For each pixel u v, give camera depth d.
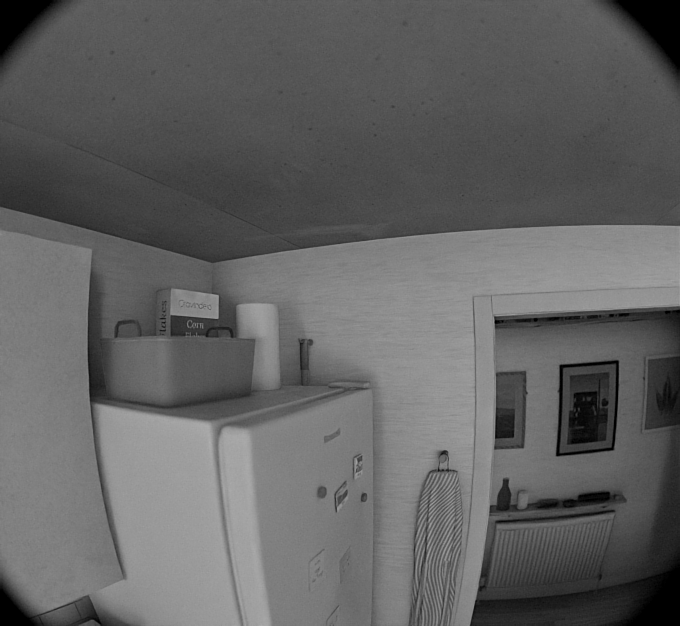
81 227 0.913
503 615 1.900
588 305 0.987
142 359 0.666
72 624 0.617
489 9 0.282
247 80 0.432
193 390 0.710
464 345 1.134
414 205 0.938
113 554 0.592
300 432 0.656
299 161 0.693
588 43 0.288
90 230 0.946
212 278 1.495
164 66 0.370
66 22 0.230
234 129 0.558
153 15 0.273
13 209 0.681
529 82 0.405
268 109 0.509
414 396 1.181
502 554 2.103
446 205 0.931
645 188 0.659
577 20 0.255
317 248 1.332
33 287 0.516
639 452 1.873
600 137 0.503
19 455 0.451
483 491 1.069
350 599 0.832
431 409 1.159
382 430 1.211
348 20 0.326
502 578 2.073
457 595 1.059
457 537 1.051
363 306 1.259
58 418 0.548
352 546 0.862
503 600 2.092
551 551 1.973
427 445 1.155
